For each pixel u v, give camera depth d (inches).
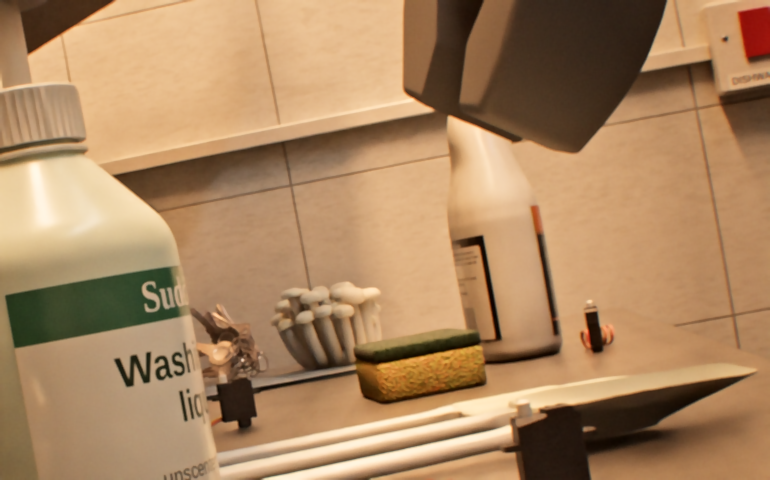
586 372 31.87
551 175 54.41
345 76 55.75
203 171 57.01
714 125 53.10
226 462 26.15
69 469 16.17
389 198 55.65
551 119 22.77
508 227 38.03
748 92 52.79
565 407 16.95
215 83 56.75
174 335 16.87
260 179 56.59
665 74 53.37
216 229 57.02
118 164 57.01
